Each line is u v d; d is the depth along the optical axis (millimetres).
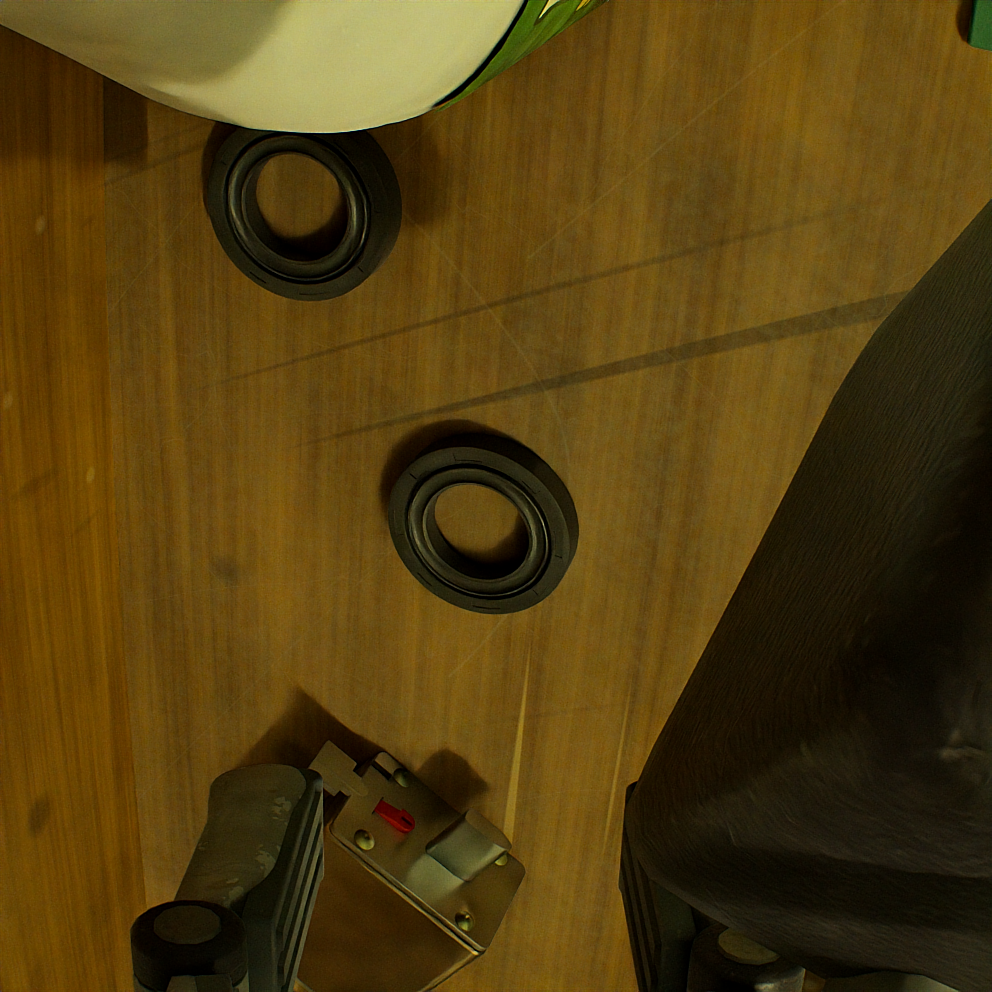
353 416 316
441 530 322
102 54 129
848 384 56
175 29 122
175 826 392
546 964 372
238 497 335
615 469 302
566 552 307
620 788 339
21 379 296
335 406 316
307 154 284
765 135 262
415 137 283
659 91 264
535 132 275
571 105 270
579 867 354
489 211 285
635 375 291
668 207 274
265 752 369
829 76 253
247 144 287
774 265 272
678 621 314
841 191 262
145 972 152
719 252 274
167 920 155
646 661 321
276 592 344
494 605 318
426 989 347
